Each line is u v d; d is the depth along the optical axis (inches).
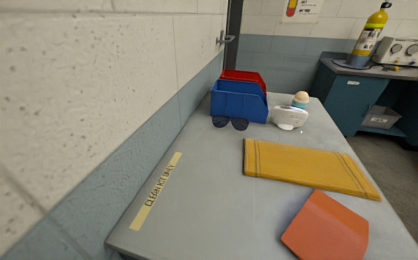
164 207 15.41
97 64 10.00
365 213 15.40
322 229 12.87
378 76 65.39
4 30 6.10
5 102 6.45
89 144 10.40
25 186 7.58
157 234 13.53
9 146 6.77
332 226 12.88
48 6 7.25
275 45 90.58
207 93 37.52
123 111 12.83
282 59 93.28
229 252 12.63
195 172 18.87
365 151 79.00
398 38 70.61
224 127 26.47
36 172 7.86
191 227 14.03
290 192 17.04
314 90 90.10
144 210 15.13
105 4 9.83
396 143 84.64
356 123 77.89
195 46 25.90
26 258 8.05
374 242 13.43
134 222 14.25
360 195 16.74
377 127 84.16
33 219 8.05
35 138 7.59
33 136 7.51
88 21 9.04
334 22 79.17
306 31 83.77
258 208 15.55
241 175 18.68
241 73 36.14
